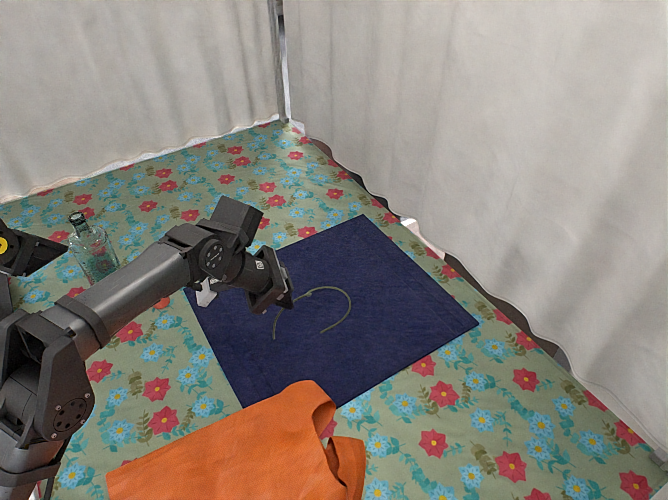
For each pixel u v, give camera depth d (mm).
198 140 3121
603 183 691
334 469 756
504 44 759
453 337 934
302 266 1077
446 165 970
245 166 1372
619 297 735
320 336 939
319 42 1251
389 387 862
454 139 921
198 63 1324
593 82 655
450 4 829
